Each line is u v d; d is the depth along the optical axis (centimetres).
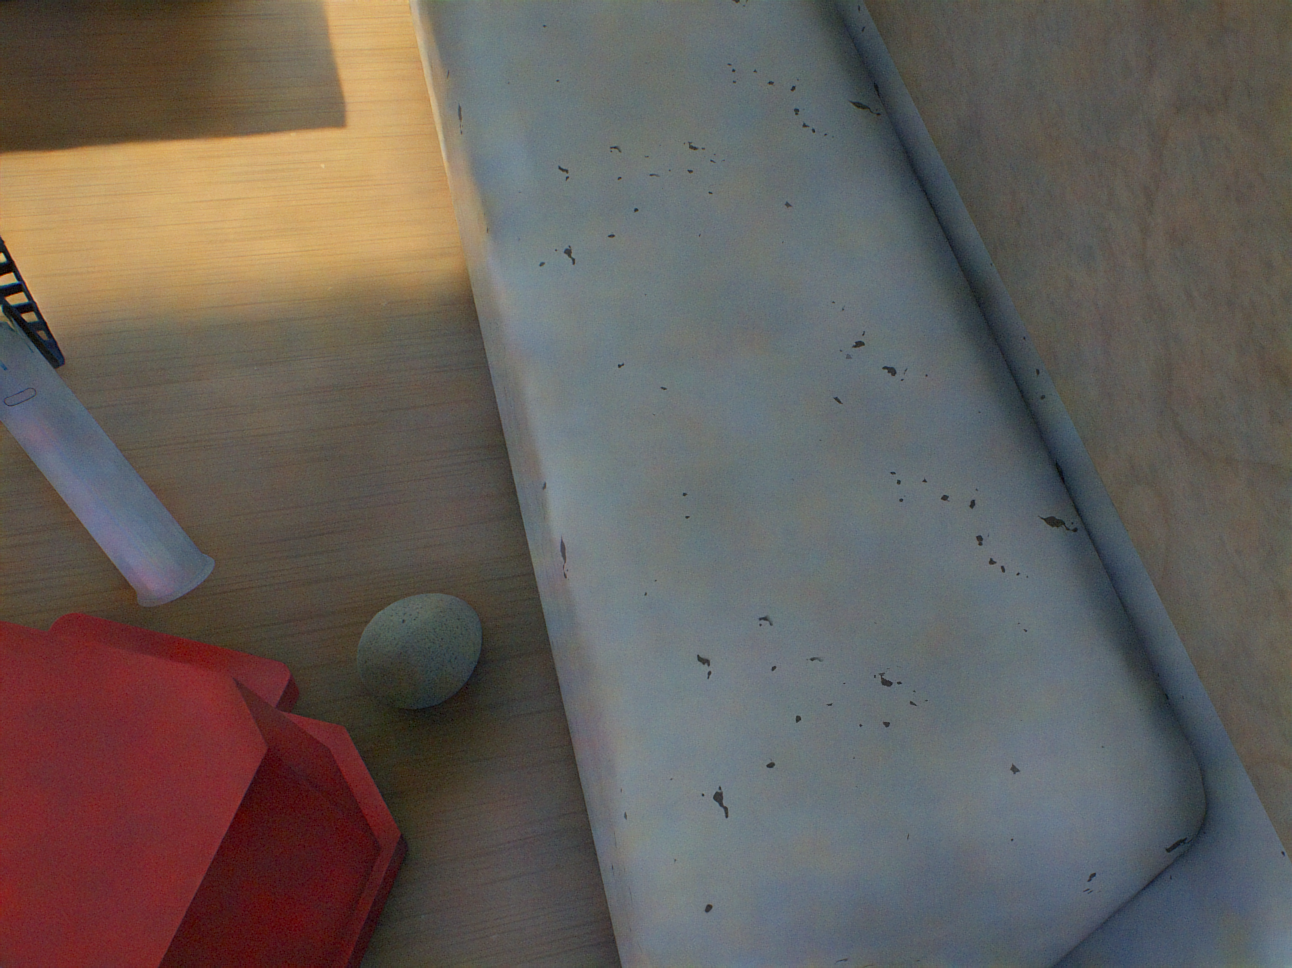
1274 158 35.3
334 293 80.8
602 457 47.7
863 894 40.8
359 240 83.5
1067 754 44.1
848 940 41.7
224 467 72.6
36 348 55.2
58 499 69.8
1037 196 48.9
